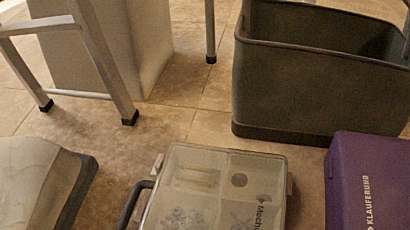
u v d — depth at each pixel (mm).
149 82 658
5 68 862
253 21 599
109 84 498
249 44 414
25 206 358
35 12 534
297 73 428
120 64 596
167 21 720
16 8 1491
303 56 407
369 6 1163
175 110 634
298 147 539
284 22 583
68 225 410
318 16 550
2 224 348
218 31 908
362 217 325
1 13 1499
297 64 418
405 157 389
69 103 675
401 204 326
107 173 514
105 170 519
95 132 595
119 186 492
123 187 491
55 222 379
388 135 462
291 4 549
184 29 930
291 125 508
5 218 356
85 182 465
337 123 476
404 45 433
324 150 528
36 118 640
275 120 509
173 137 576
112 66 483
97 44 422
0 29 427
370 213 327
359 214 329
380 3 1228
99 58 441
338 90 427
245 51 427
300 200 453
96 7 505
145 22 588
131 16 515
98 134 590
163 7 678
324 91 436
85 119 627
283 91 458
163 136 579
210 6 646
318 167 500
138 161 534
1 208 374
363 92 415
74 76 656
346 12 521
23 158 415
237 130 550
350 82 411
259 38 627
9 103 697
